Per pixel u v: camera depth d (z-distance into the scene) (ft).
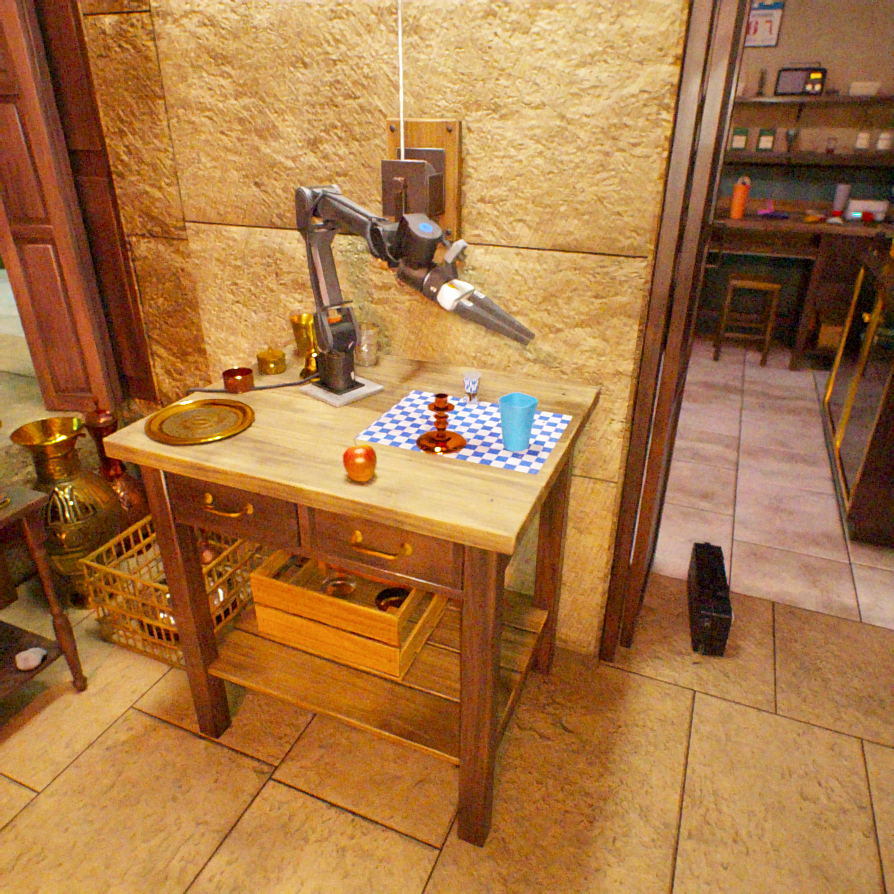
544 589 5.885
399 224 3.842
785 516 8.785
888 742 5.665
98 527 6.704
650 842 4.890
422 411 4.810
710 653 6.495
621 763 5.477
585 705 6.007
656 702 6.039
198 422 4.625
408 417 4.717
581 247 4.971
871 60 12.545
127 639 6.560
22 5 6.138
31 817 5.052
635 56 4.335
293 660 5.425
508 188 5.000
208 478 4.158
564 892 4.578
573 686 6.203
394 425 4.598
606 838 4.916
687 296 5.037
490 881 4.642
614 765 5.461
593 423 5.502
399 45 4.620
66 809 5.110
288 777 5.357
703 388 12.768
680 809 5.137
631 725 5.814
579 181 4.777
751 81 13.391
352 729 5.770
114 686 6.192
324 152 5.441
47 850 4.828
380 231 3.945
